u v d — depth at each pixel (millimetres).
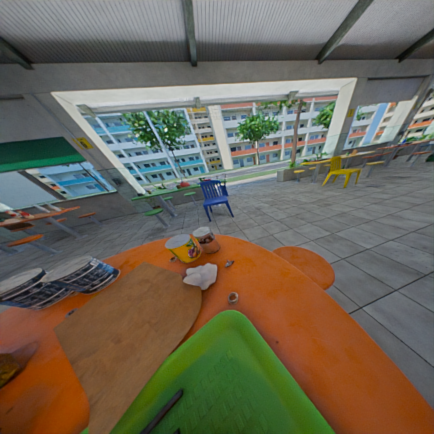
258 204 2428
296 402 124
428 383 427
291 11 1757
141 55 1872
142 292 292
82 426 139
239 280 281
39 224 2844
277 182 4190
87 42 1619
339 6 1817
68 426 141
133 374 164
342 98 3266
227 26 1764
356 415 121
